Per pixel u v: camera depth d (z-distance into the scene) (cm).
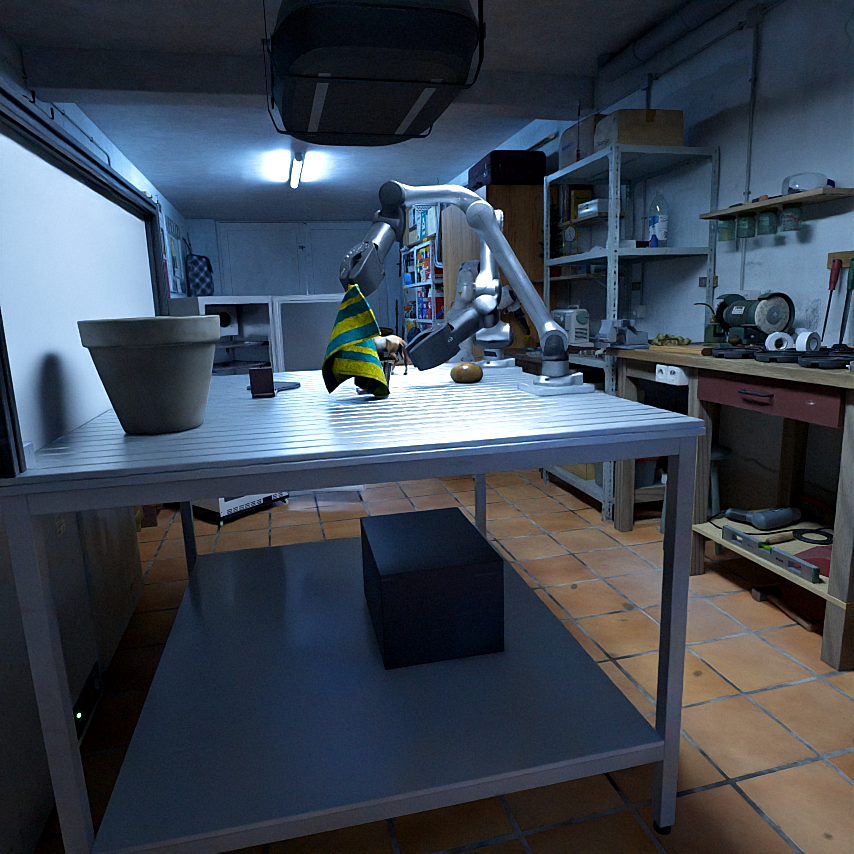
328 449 96.8
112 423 126.9
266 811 107.5
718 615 213.1
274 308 327.2
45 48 314.7
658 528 295.7
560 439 103.5
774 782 138.8
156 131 472.3
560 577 247.1
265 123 463.4
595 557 265.0
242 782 114.4
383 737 125.3
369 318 136.9
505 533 296.3
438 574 147.0
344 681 144.7
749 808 132.0
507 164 435.8
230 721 131.7
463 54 214.8
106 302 149.5
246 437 108.1
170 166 586.1
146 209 185.6
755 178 266.8
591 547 275.9
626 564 256.9
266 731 128.2
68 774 96.4
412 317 771.7
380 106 258.4
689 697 169.9
